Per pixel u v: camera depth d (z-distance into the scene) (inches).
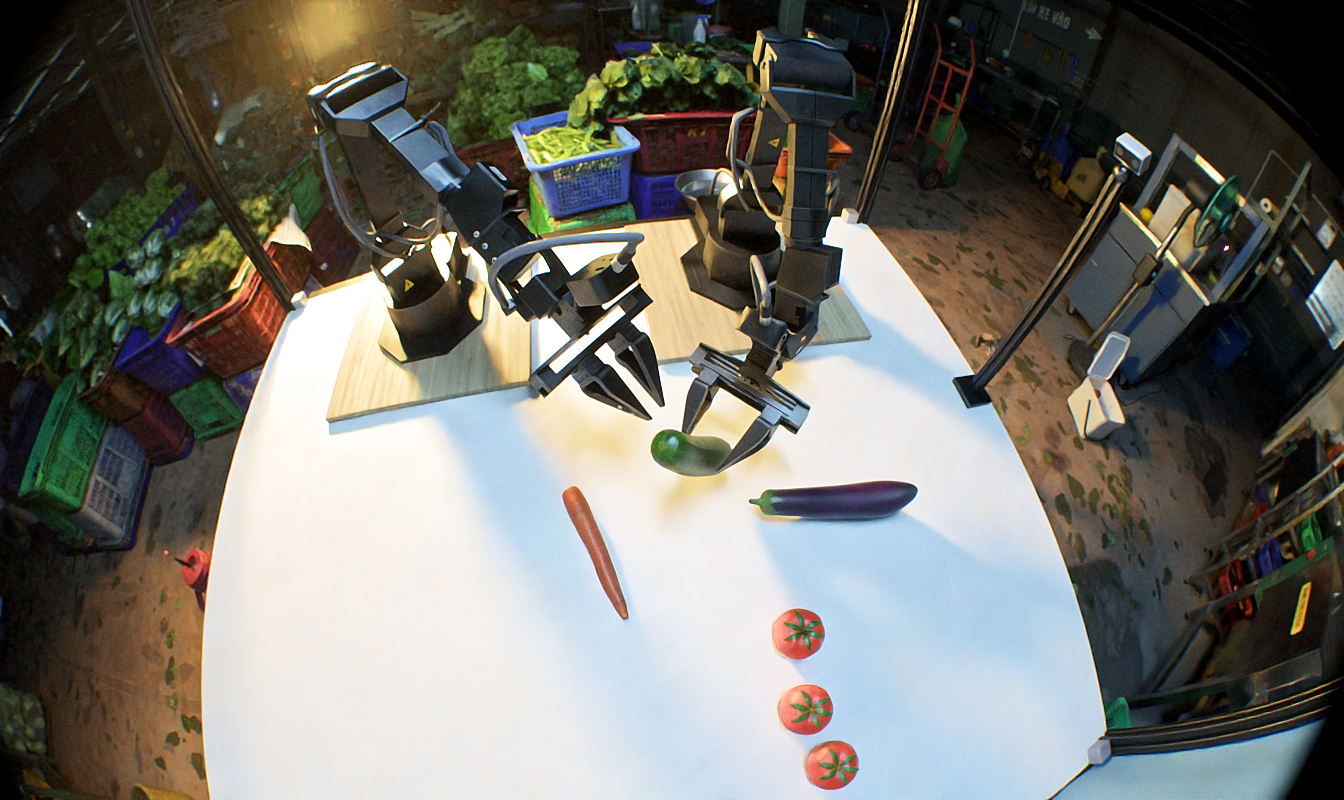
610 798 14.08
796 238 17.61
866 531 20.27
